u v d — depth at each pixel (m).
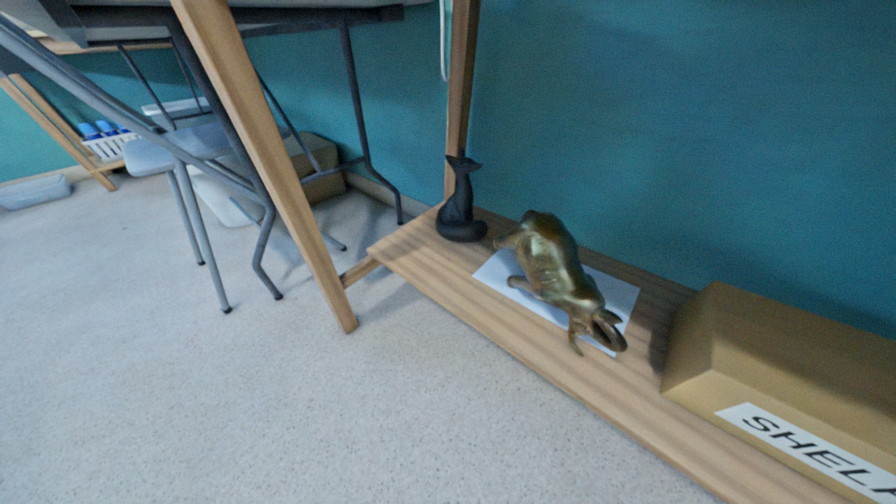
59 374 0.657
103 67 1.558
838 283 0.414
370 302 0.792
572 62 0.497
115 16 0.364
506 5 0.521
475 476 0.469
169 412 0.576
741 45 0.360
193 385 0.620
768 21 0.337
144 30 0.847
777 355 0.305
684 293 0.500
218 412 0.572
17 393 0.623
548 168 0.636
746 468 0.302
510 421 0.533
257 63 1.451
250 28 1.099
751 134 0.395
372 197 1.313
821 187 0.377
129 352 0.697
